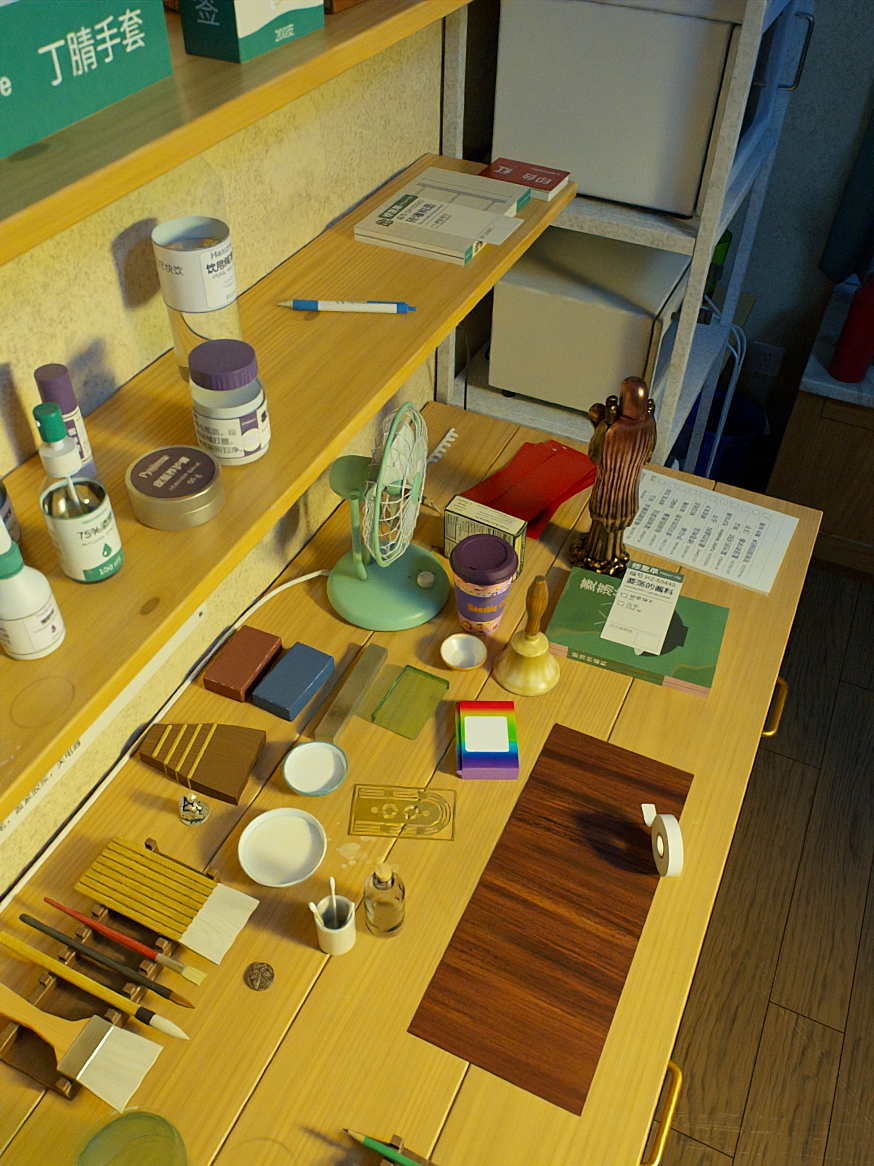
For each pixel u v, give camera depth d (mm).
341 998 893
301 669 1146
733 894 1789
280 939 932
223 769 1049
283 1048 860
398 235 1082
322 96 1036
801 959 1702
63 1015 868
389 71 1150
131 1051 824
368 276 1044
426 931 942
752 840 1872
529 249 1558
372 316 982
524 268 1510
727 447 2478
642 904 966
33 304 757
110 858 960
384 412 1459
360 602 1225
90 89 531
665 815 979
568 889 976
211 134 551
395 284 1032
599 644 1192
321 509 1363
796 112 2181
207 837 1010
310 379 895
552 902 965
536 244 1572
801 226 2333
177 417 847
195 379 748
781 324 2509
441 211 1129
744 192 1406
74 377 825
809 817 1913
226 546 728
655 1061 859
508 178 1209
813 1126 1507
